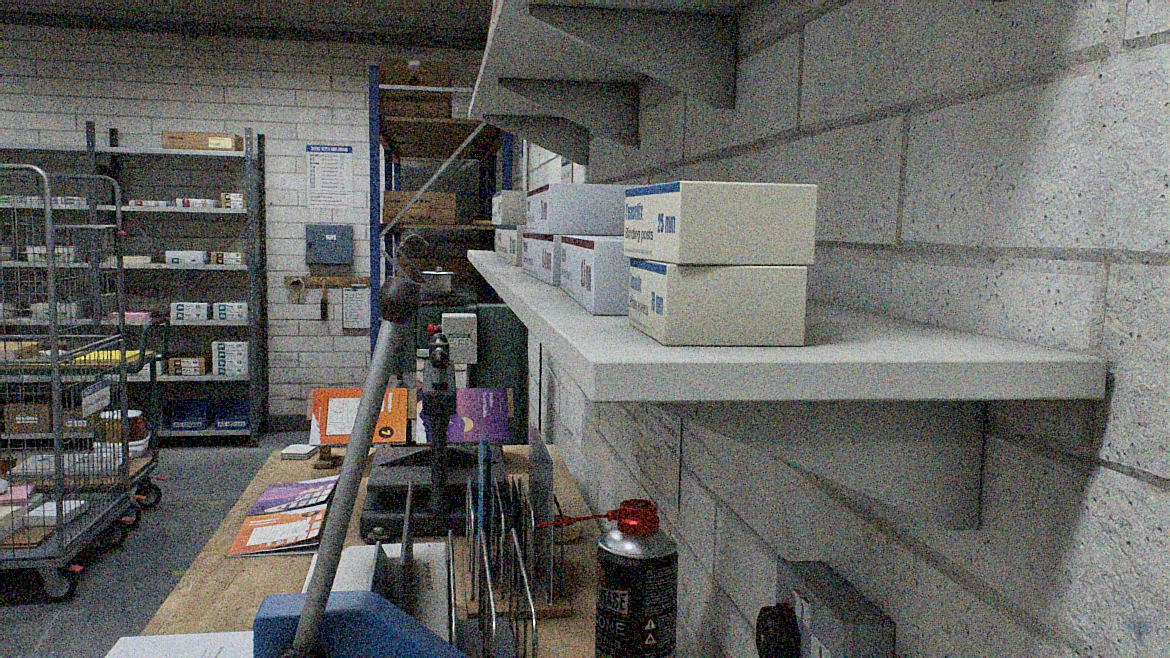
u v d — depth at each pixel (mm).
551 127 2244
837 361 484
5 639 3302
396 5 6401
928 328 650
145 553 4149
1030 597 582
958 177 661
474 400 2251
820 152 897
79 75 6150
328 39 6241
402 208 4272
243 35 6182
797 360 481
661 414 1508
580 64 1505
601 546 1107
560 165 2783
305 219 6456
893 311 753
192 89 6261
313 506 1845
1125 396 503
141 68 6201
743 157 1123
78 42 6130
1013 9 600
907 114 737
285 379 6547
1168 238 474
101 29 6120
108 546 4215
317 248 6406
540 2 1094
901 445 618
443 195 4295
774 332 528
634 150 1741
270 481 2076
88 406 3775
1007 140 605
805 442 607
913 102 725
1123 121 505
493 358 2870
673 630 1114
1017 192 594
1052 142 562
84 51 6139
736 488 1144
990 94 625
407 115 4188
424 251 6601
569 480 2127
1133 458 497
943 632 680
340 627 729
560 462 2287
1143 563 490
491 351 2867
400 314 683
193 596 1441
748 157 1105
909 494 622
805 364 481
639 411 1671
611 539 1108
